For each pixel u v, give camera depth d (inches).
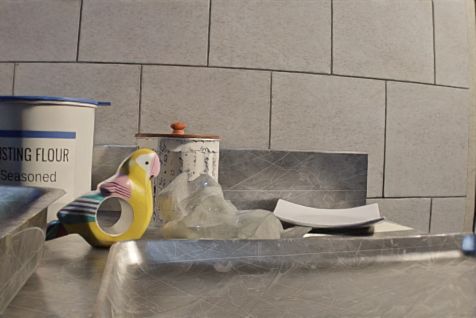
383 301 13.23
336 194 32.24
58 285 13.80
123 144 30.37
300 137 32.57
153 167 20.33
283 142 32.35
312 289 14.53
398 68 33.88
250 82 31.82
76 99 22.39
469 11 35.22
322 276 16.06
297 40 32.37
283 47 32.19
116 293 11.88
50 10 29.17
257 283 15.12
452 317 11.56
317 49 32.66
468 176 35.45
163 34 30.65
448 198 35.00
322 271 16.73
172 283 14.73
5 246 10.13
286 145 32.40
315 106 32.72
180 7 30.81
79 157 23.10
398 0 33.80
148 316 11.66
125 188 19.31
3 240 9.92
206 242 17.05
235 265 16.91
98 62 29.96
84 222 18.60
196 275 15.81
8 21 28.62
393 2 33.72
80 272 15.48
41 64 29.18
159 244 16.73
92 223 18.69
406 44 33.98
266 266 17.05
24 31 28.87
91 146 24.38
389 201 33.99
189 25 30.96
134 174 19.71
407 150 34.16
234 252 17.13
